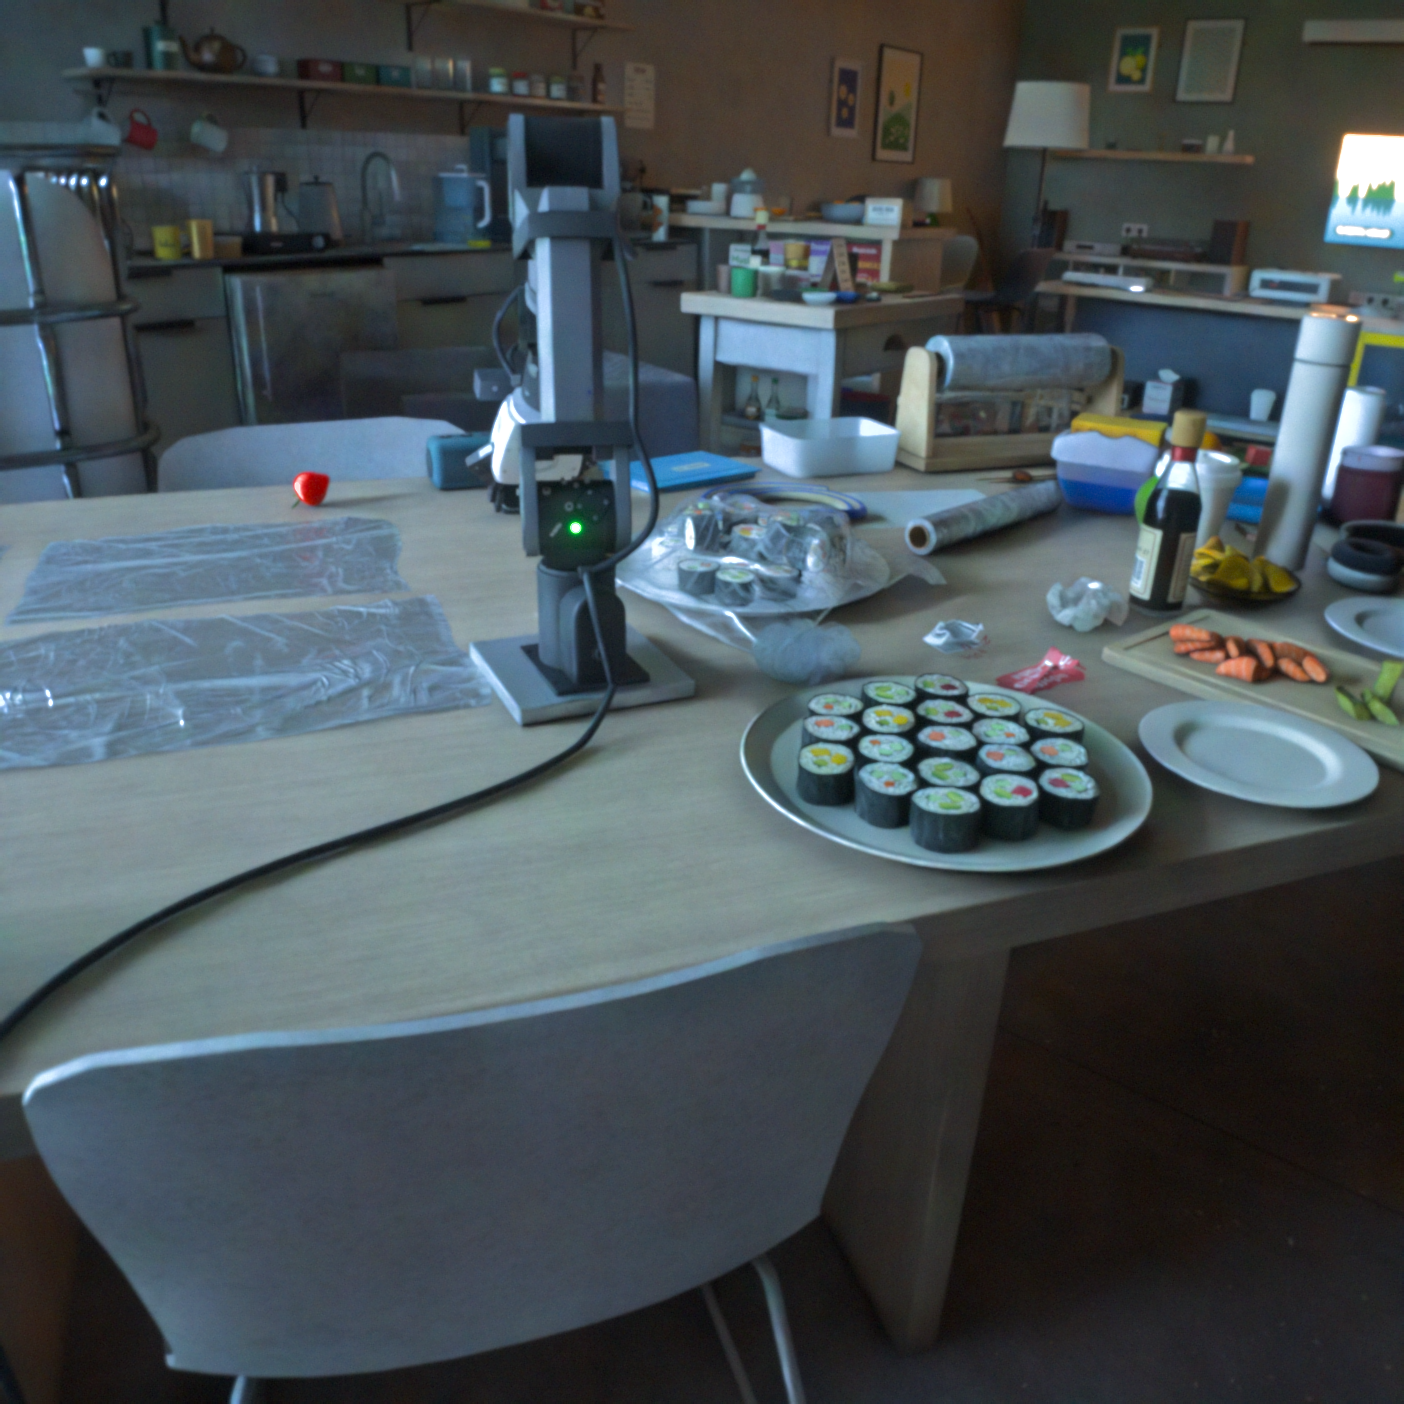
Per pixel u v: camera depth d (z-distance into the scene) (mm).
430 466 1487
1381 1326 1234
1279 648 987
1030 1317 1247
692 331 5165
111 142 3451
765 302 2720
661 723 876
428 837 717
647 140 5386
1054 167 8059
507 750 828
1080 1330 1232
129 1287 1240
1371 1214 1379
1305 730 864
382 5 4127
